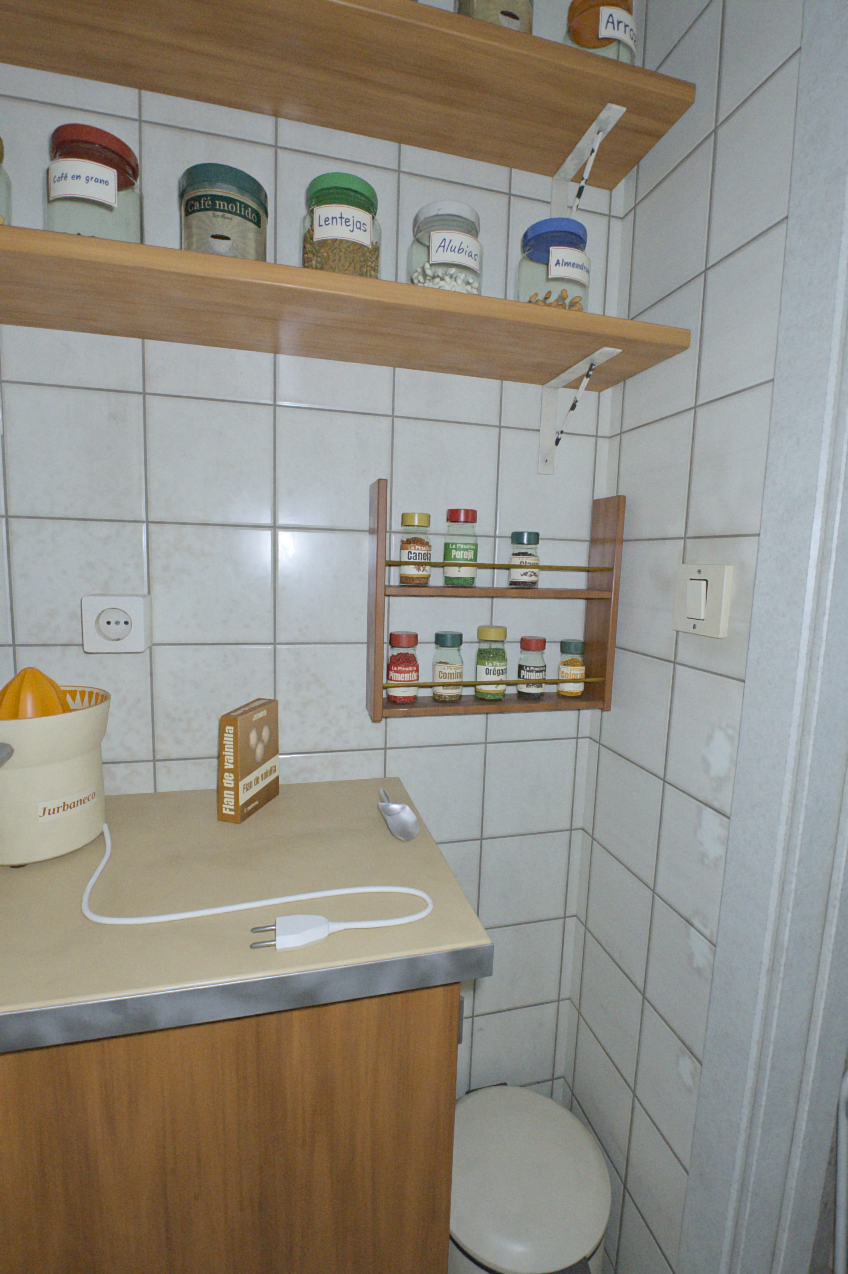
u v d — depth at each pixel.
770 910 0.542
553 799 0.884
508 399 0.784
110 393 0.662
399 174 0.711
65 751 0.545
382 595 0.704
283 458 0.720
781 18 0.534
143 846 0.591
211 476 0.701
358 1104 0.490
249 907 0.491
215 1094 0.456
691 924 0.664
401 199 0.715
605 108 0.632
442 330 0.612
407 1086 0.500
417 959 0.444
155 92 0.630
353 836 0.629
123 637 0.675
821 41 0.480
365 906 0.502
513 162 0.730
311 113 0.657
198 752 0.739
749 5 0.570
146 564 0.695
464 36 0.552
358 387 0.732
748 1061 0.564
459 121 0.663
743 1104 0.569
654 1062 0.728
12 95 0.600
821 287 0.486
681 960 0.680
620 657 0.804
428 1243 0.529
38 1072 0.418
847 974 0.565
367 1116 0.494
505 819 0.867
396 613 0.783
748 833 0.567
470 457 0.781
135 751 0.719
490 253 0.752
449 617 0.803
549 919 0.911
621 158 0.715
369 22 0.539
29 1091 0.418
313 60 0.584
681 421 0.680
